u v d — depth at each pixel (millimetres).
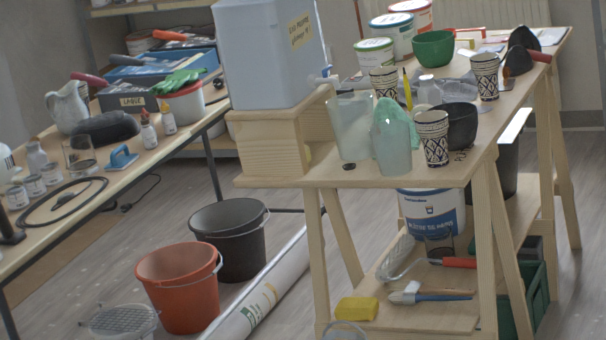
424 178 2439
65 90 3172
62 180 2789
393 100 2643
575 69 4563
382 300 2970
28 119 4685
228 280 3862
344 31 4907
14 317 3901
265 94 2539
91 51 4986
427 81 2813
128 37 5143
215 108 3153
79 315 3832
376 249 3932
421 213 3207
